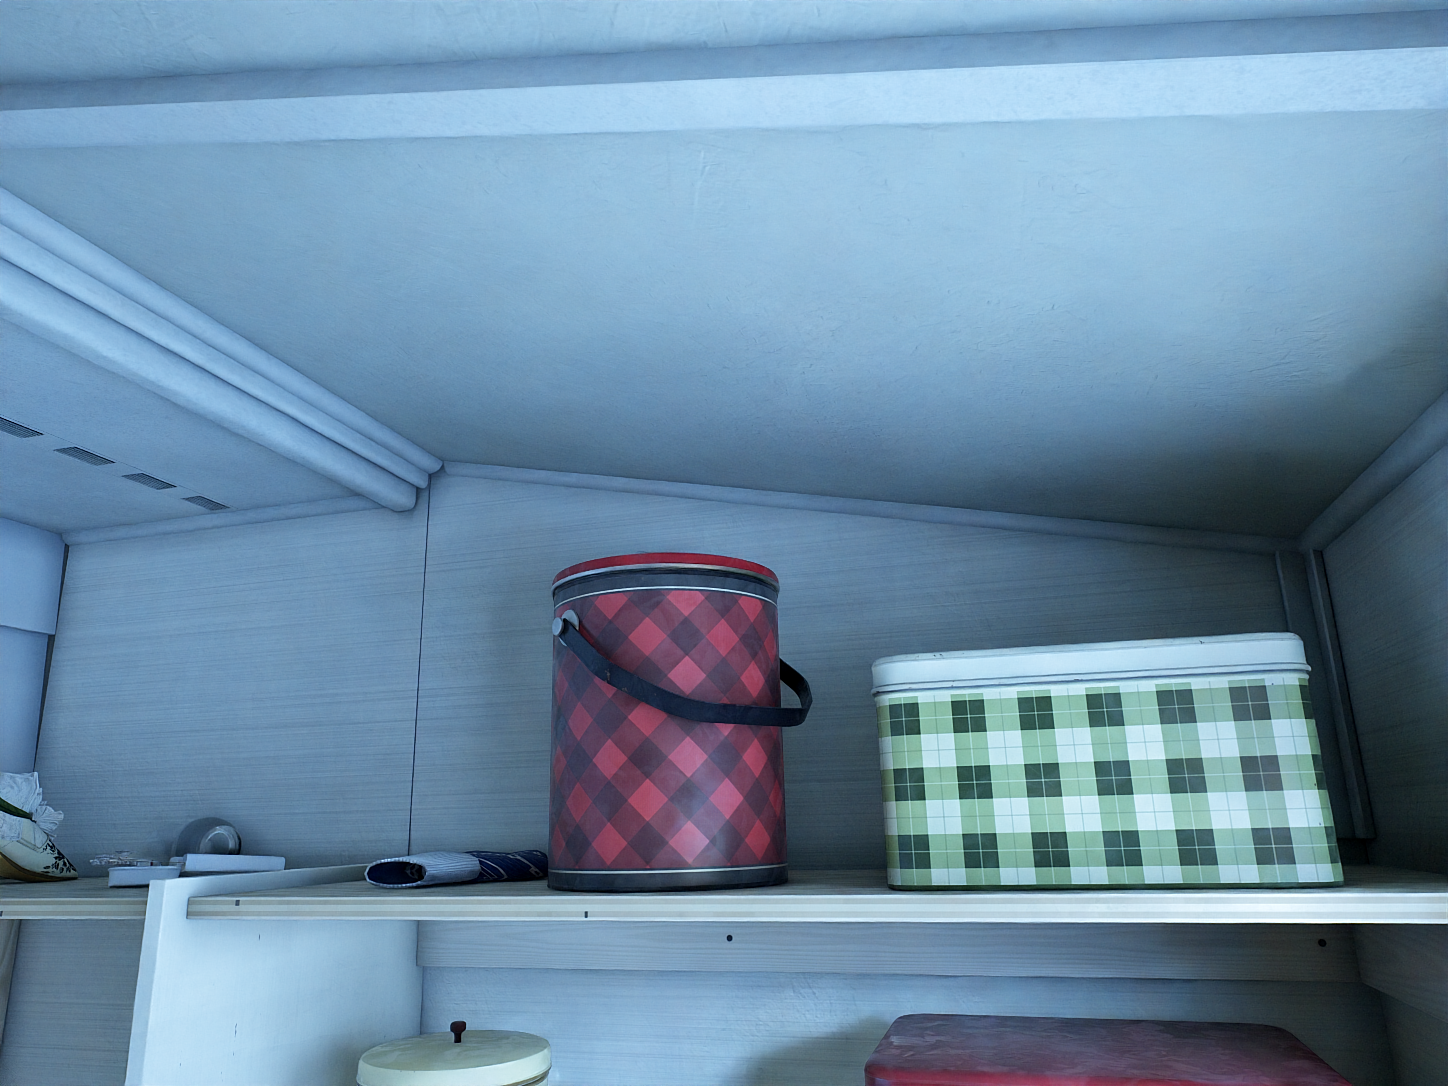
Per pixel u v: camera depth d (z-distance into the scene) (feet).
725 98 1.662
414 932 4.065
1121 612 3.706
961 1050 2.662
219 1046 3.039
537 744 4.221
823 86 1.590
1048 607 3.783
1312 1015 3.231
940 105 1.584
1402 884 2.380
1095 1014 3.402
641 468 4.176
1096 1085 2.342
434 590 4.553
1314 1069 2.383
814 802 3.842
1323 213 1.771
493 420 3.886
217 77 1.956
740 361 2.885
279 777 4.531
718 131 1.852
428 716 4.399
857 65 1.551
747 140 1.863
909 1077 2.462
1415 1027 2.917
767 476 3.962
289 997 3.345
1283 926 3.257
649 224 2.224
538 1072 2.962
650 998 3.826
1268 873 2.340
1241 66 1.396
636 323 2.756
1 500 4.688
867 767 3.820
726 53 1.627
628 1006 3.842
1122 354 2.424
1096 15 1.432
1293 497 3.155
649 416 3.506
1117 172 1.762
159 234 2.746
